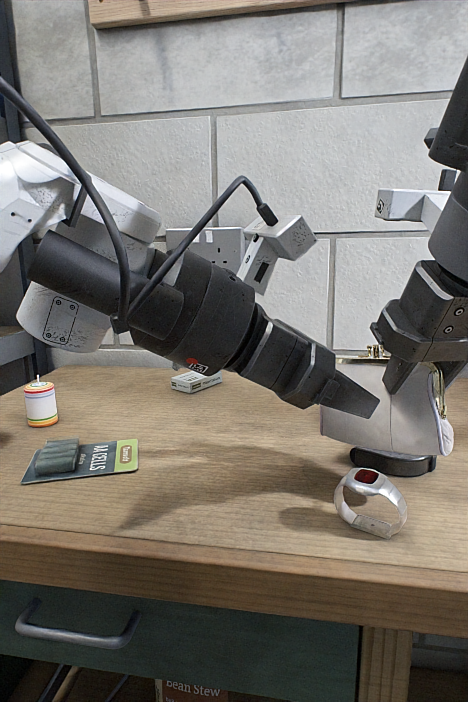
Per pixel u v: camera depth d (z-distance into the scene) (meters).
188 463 0.515
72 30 0.811
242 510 0.422
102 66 0.816
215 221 0.850
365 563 0.349
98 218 0.277
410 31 0.721
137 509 0.426
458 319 0.329
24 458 0.534
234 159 0.814
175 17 0.763
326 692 0.419
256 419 0.643
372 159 0.774
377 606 0.337
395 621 0.337
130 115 0.831
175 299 0.294
